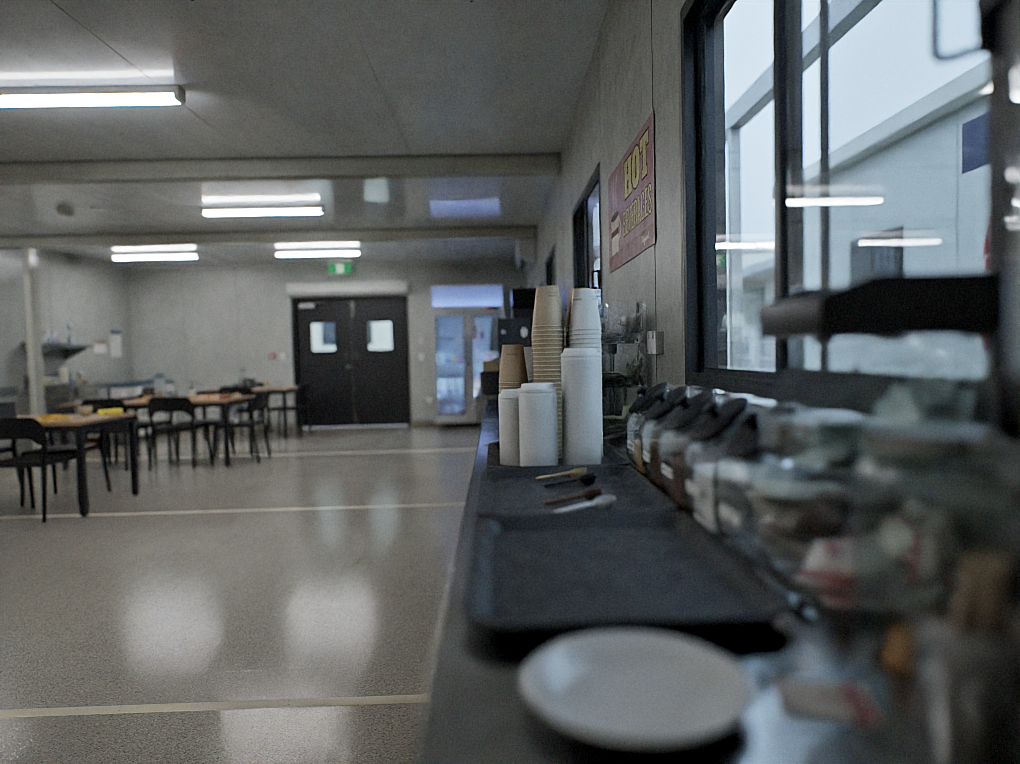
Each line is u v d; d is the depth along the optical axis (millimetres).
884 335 684
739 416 1073
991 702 438
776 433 887
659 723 524
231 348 11052
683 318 1903
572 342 1822
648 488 1340
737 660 639
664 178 2075
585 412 1639
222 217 7210
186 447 9105
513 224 8004
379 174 5130
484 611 749
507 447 1741
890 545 771
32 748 2092
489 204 6882
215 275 10996
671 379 2051
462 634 713
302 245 9160
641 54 2339
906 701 559
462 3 2903
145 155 4957
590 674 606
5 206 6462
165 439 10069
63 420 5258
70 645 2844
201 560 3997
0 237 7966
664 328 2121
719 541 954
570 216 4627
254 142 4717
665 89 2037
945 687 452
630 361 2674
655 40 2144
